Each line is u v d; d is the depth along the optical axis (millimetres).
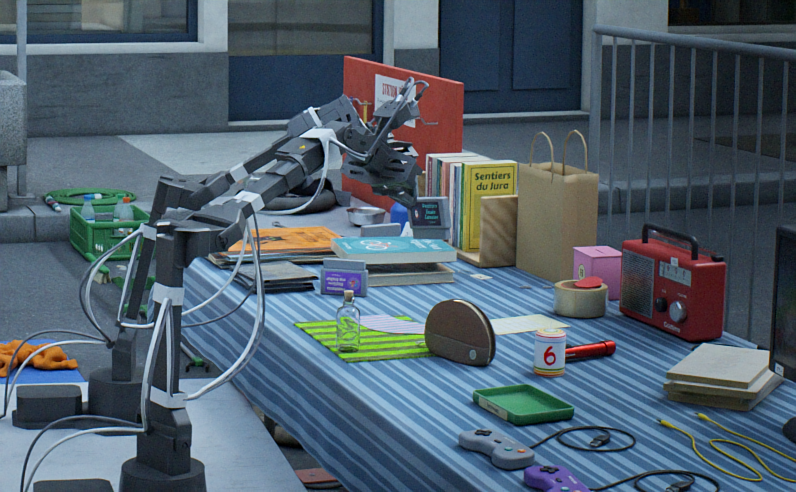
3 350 5348
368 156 2592
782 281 2332
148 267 2886
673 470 2095
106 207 7384
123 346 2865
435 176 3688
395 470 2322
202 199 2842
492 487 2062
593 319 2945
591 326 2895
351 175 2681
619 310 3009
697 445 2206
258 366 2950
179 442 2368
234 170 2866
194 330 3365
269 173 2534
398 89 4641
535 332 2859
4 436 2808
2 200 7428
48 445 2763
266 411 2893
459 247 3535
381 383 2549
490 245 3394
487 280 3281
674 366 2452
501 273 3346
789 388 2469
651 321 2867
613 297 3087
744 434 2248
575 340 2799
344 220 4606
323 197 4729
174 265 2387
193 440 2798
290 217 4653
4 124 7373
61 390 2909
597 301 2948
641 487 2045
